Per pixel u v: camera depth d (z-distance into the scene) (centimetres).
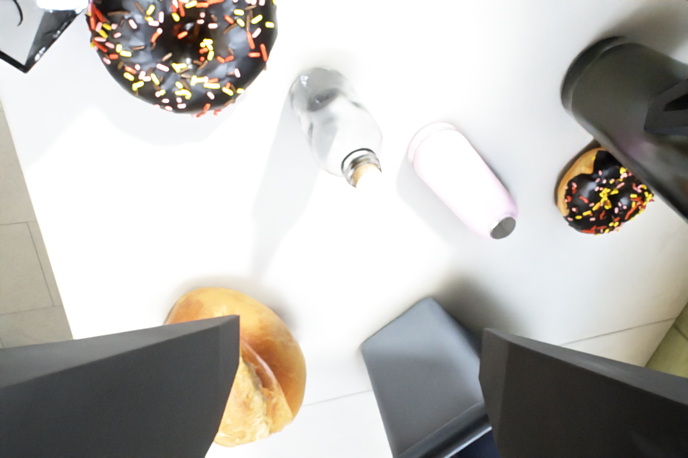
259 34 27.7
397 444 42.5
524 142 42.7
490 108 39.6
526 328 59.6
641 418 5.3
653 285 63.0
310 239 41.5
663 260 60.4
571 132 43.7
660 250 58.9
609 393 5.8
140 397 6.1
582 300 59.9
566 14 36.8
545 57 38.4
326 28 32.0
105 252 36.3
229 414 38.0
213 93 28.7
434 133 37.7
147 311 40.5
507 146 42.4
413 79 36.0
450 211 44.7
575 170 44.8
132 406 6.0
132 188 34.1
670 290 65.1
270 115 34.2
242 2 26.5
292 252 41.7
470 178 39.3
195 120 32.8
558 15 36.7
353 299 47.3
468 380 42.3
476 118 39.7
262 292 43.2
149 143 32.7
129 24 25.4
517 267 52.3
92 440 5.3
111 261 36.9
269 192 37.7
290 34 31.5
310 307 46.1
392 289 48.2
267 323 39.6
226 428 38.6
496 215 42.6
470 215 41.7
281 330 40.5
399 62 34.9
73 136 31.0
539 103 40.8
